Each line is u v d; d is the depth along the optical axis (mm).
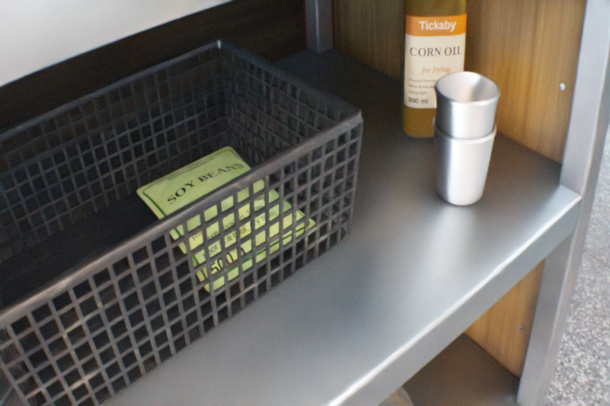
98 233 602
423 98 678
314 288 519
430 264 531
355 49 923
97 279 543
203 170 632
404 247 553
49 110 566
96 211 633
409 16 638
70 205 657
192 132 690
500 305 813
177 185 612
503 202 596
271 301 511
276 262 544
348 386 433
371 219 592
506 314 807
